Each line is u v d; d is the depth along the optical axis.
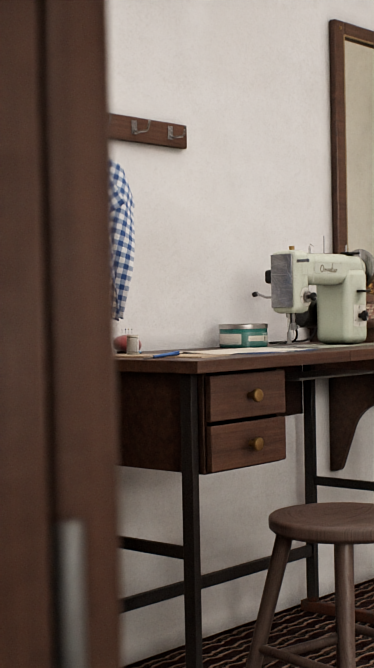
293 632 2.991
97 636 0.222
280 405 2.396
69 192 0.217
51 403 0.215
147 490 2.798
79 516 0.219
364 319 2.913
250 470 3.105
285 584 3.225
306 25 3.304
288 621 3.097
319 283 2.841
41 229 0.210
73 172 0.217
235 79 3.058
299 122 3.278
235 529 3.056
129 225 2.640
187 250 2.910
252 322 3.112
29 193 0.207
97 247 0.222
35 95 0.208
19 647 0.205
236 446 2.285
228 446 2.266
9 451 0.204
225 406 2.260
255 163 3.123
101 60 0.223
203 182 2.958
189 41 2.917
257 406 2.337
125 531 2.740
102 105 0.223
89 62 0.221
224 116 3.023
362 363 3.194
